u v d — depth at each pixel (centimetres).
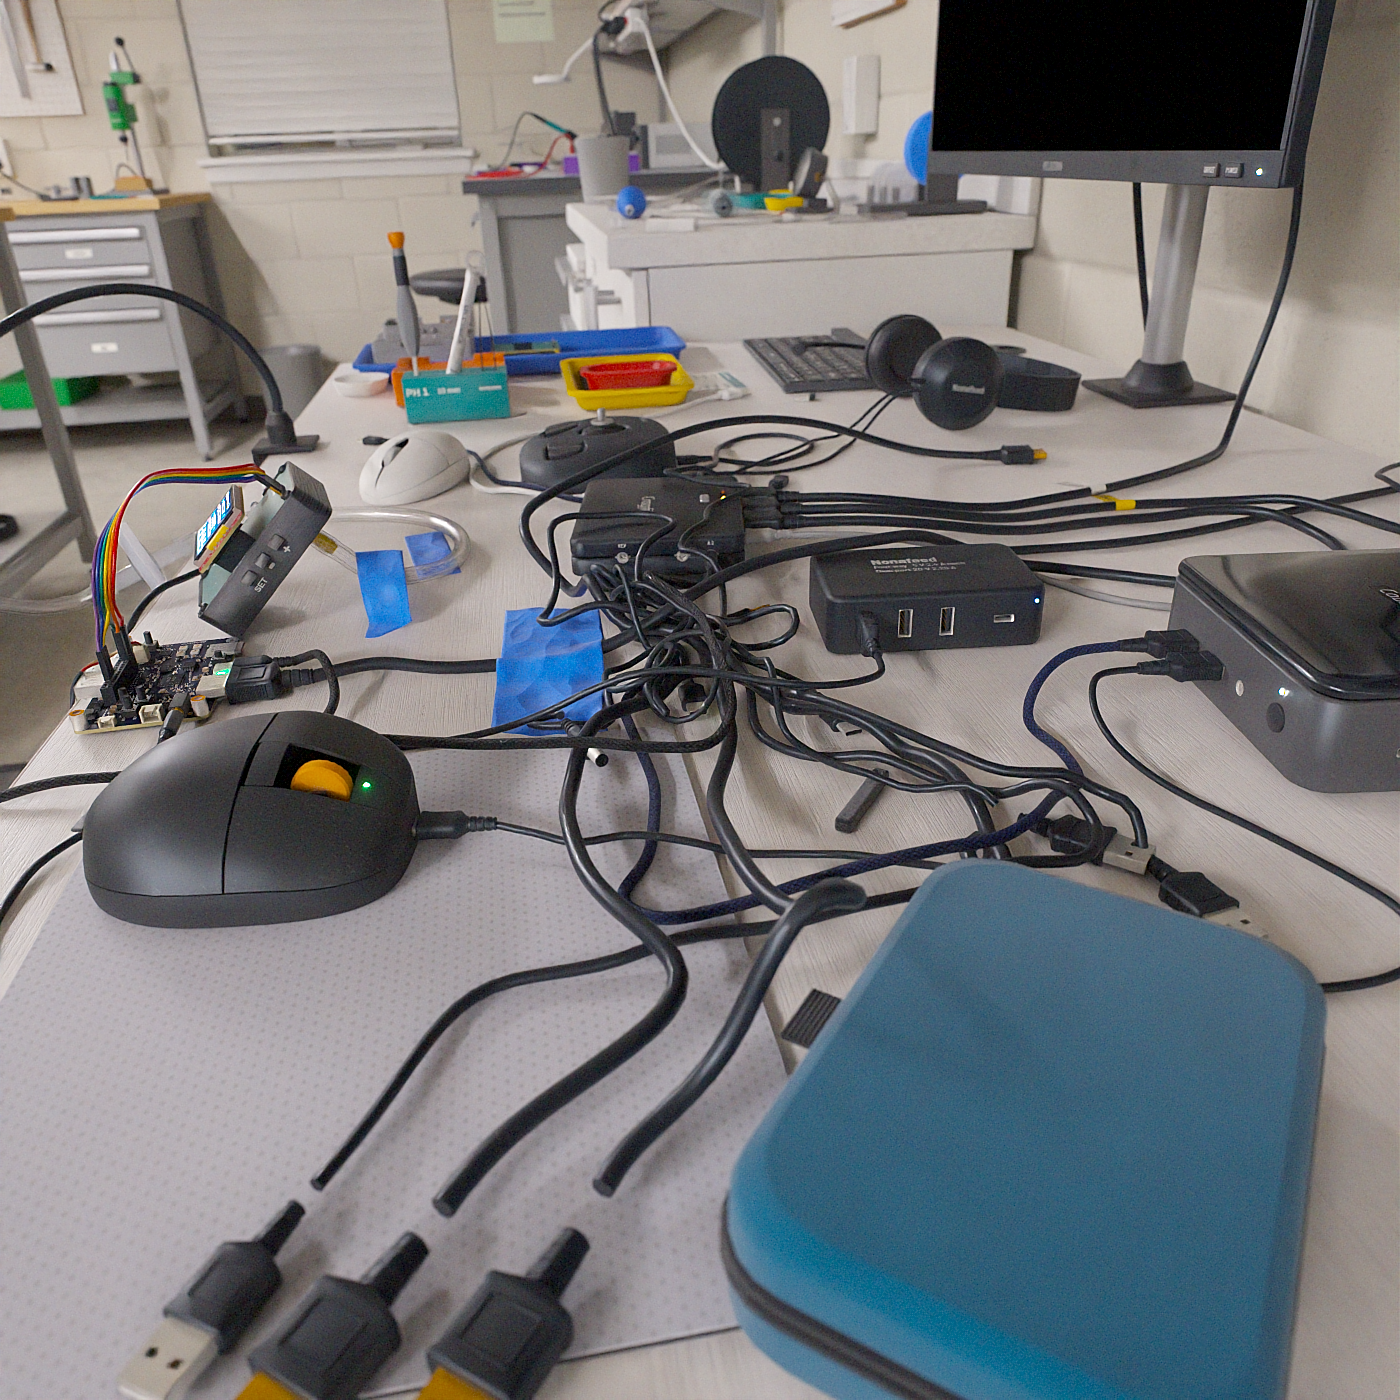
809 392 102.1
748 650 48.4
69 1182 24.9
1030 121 84.2
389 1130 26.0
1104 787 35.7
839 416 92.8
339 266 427.5
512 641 52.3
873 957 25.4
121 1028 29.4
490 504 73.0
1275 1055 22.4
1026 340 123.7
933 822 37.3
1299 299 91.0
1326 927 31.8
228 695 46.6
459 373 94.9
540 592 58.1
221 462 386.9
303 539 52.5
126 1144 25.9
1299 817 36.8
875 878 34.6
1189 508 64.4
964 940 25.7
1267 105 58.0
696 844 35.6
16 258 351.5
